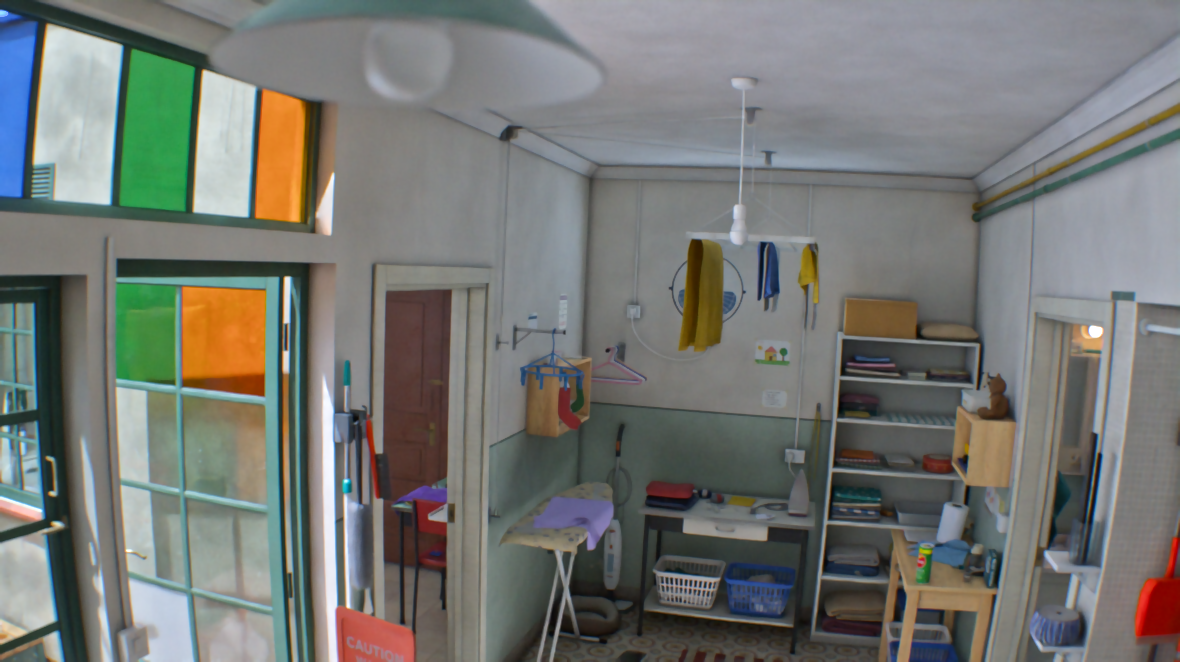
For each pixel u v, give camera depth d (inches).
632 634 190.89
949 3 68.88
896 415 185.62
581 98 124.66
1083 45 74.45
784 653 181.12
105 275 64.25
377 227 109.41
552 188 179.57
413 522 183.40
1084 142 104.82
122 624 66.25
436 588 213.43
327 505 102.66
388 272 111.93
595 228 208.43
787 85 107.98
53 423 62.96
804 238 123.77
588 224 208.75
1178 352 83.31
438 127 124.68
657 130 150.21
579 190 199.33
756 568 197.06
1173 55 68.70
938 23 75.04
